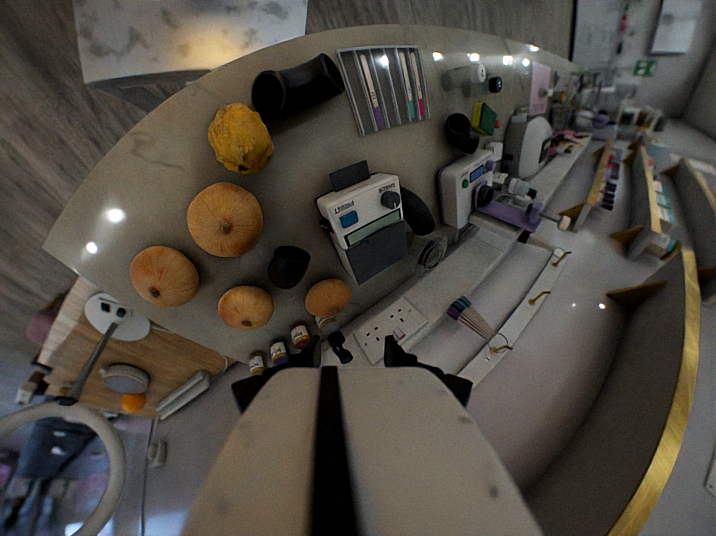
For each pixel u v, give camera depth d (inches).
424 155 11.14
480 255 15.18
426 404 2.29
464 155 12.19
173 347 14.03
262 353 13.75
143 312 6.77
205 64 5.26
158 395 15.37
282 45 4.16
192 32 3.67
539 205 8.86
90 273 4.14
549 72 10.99
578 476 3.06
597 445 3.41
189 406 17.79
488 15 23.23
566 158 20.21
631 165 14.04
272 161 7.17
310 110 6.54
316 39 4.48
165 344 13.30
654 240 6.06
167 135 4.10
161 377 14.58
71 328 6.18
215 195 5.37
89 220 3.42
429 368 4.35
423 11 20.57
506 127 13.46
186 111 4.03
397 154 10.17
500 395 9.13
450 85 8.41
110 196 3.71
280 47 4.18
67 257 3.12
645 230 6.73
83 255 3.67
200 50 4.59
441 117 9.78
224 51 5.30
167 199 5.39
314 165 8.31
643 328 4.69
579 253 12.03
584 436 4.50
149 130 3.57
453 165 11.80
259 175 7.23
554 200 17.70
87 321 7.19
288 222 9.39
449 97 8.99
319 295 10.99
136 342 11.11
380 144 9.26
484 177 12.67
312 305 11.24
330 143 7.99
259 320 9.36
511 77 9.65
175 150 4.61
